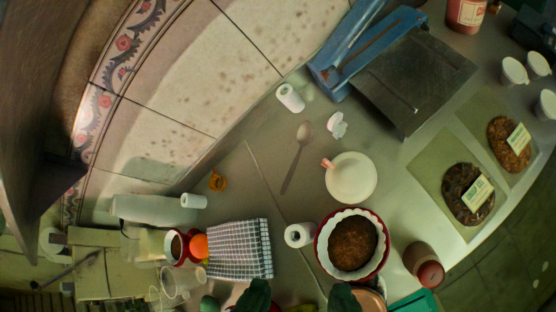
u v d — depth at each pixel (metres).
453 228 0.225
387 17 0.341
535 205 0.412
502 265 0.459
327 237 0.282
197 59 0.316
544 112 0.120
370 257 0.237
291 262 0.368
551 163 0.367
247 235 0.369
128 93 0.290
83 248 0.397
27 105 0.099
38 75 0.103
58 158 0.268
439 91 0.249
